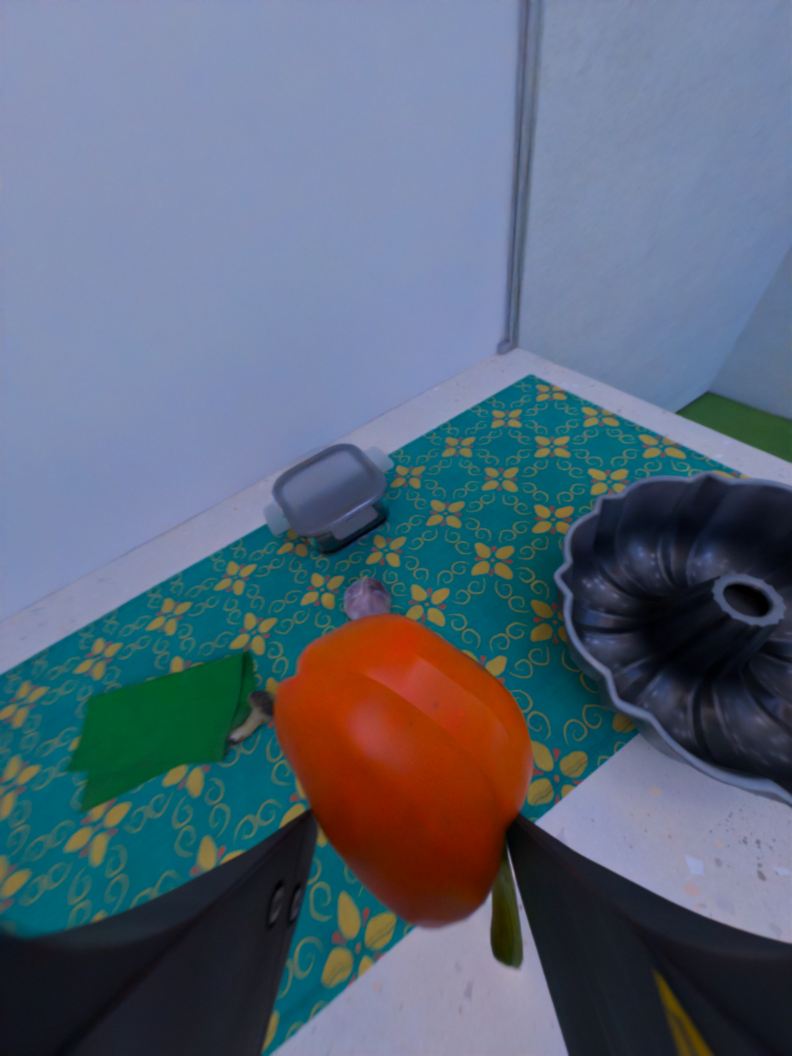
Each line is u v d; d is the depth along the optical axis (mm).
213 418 503
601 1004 62
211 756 351
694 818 261
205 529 561
